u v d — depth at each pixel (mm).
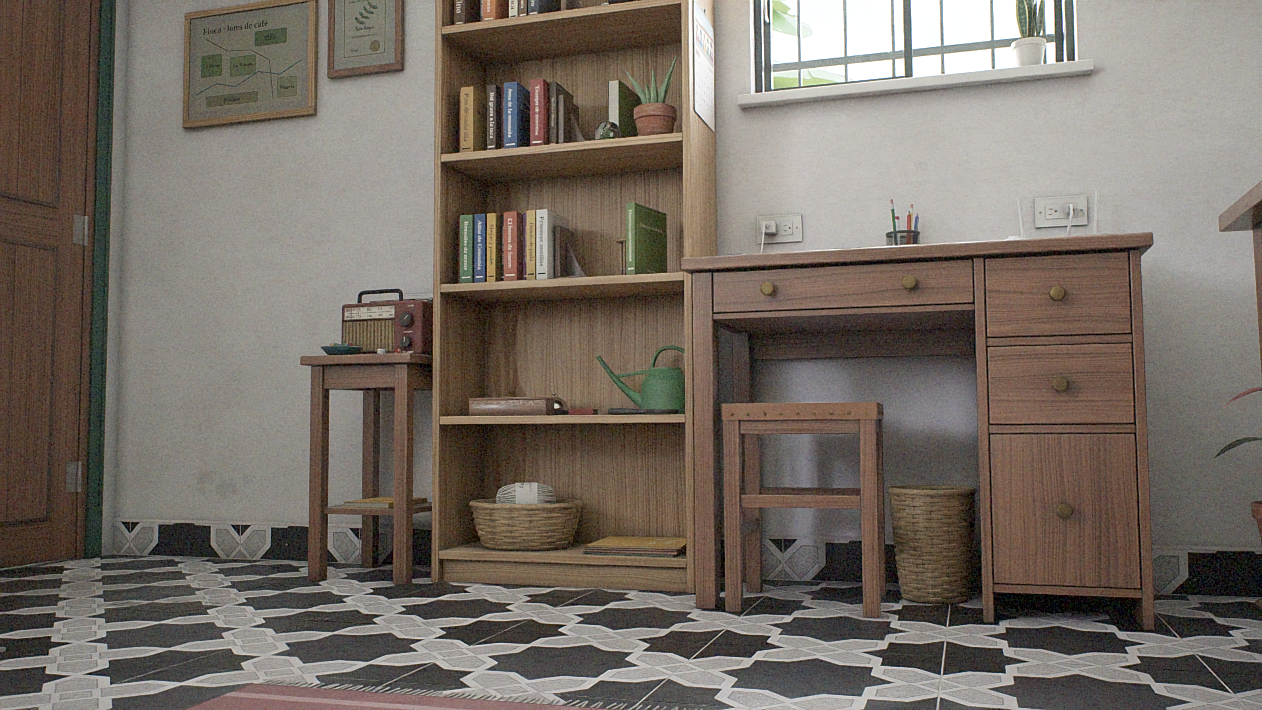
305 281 3159
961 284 2141
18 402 2985
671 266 2805
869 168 2675
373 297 3086
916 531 2316
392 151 3096
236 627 2092
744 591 2495
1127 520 2023
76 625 2124
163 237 3327
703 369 2293
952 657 1786
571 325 2881
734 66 2798
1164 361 2444
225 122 3258
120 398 3340
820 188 2710
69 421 3157
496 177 2910
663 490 2774
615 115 2710
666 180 2824
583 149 2619
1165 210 2463
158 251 3330
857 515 2632
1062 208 2522
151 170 3357
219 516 3201
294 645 1917
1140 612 2037
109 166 3310
